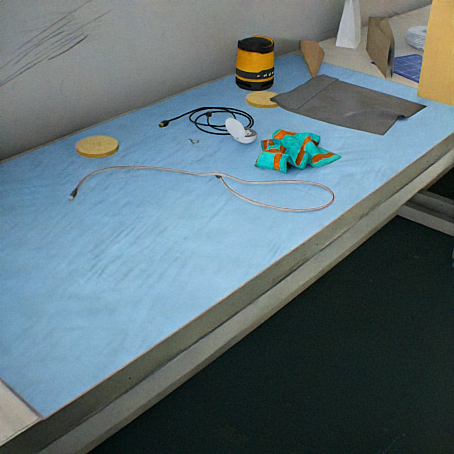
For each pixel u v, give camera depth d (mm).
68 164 1464
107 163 1479
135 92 1828
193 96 1870
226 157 1539
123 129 1648
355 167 1527
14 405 820
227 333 1153
